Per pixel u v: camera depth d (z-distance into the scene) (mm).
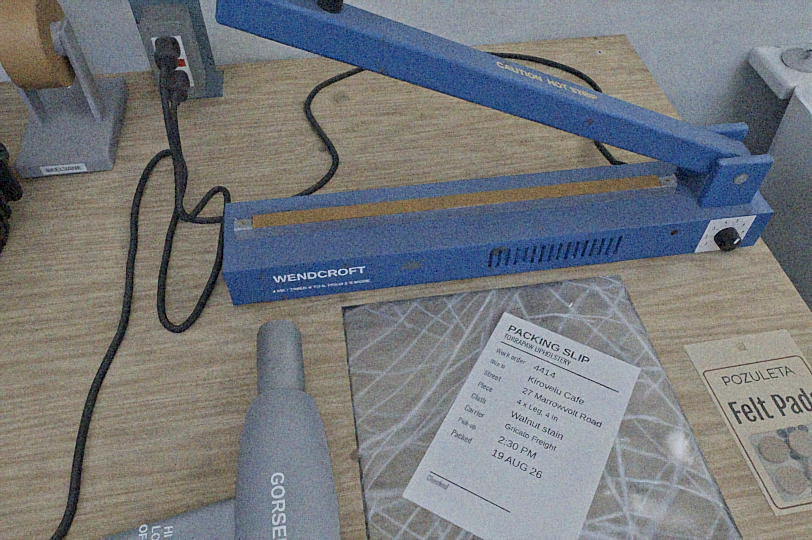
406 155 817
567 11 981
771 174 1078
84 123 815
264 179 786
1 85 900
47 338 638
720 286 689
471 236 651
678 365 627
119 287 679
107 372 615
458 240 647
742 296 681
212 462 560
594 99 584
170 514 532
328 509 476
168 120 720
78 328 646
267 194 770
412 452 567
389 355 630
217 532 467
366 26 488
